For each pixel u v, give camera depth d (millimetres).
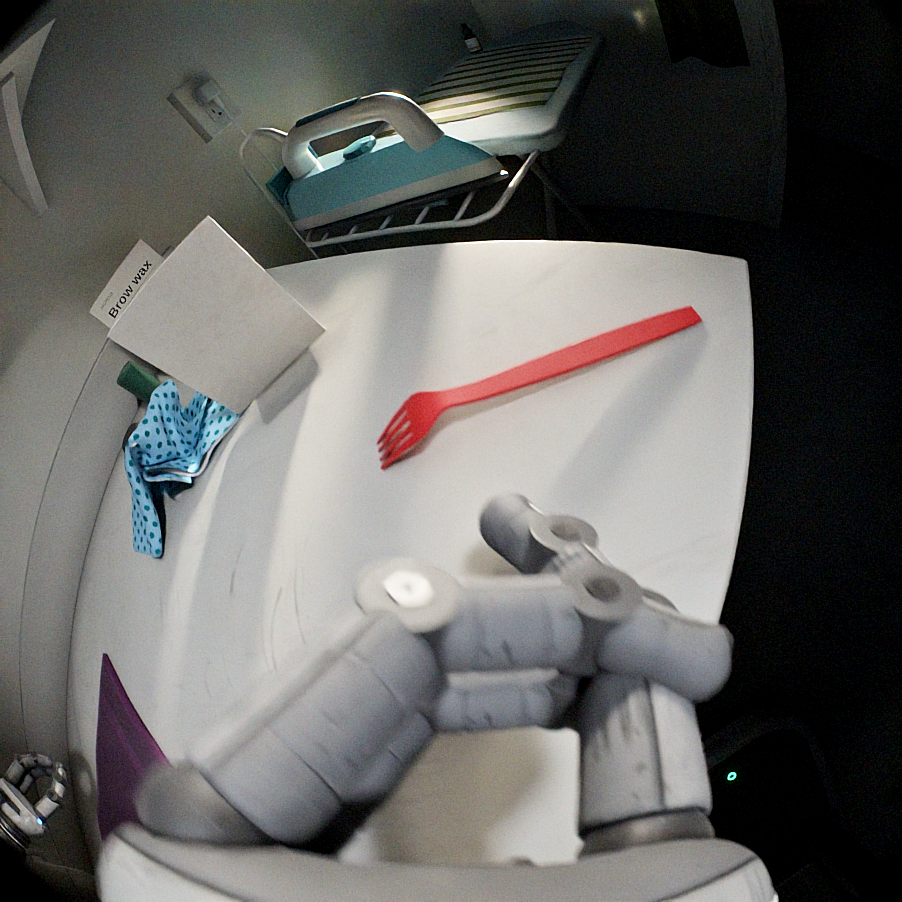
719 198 1213
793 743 437
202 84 339
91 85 191
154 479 279
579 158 1344
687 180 1216
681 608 153
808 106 1113
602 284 237
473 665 62
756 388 1005
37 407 307
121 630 288
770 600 783
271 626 225
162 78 288
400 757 59
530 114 418
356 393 274
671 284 219
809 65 826
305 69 493
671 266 224
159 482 337
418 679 54
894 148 823
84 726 266
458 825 140
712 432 178
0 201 161
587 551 97
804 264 1065
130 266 327
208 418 327
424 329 275
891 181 941
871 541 690
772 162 913
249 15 332
